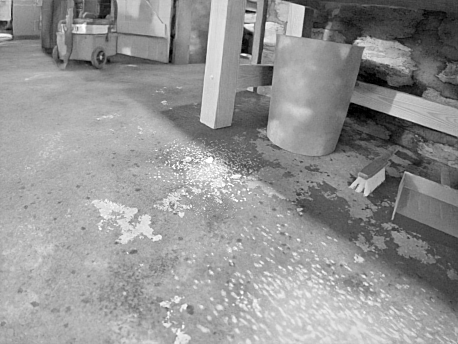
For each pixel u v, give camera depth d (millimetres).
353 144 879
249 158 749
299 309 293
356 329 250
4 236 369
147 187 577
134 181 595
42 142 724
